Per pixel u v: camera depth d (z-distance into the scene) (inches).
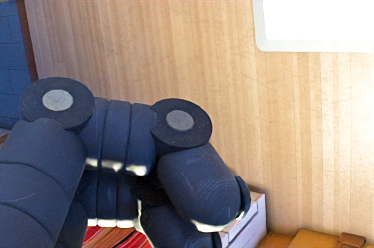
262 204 62.74
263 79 59.47
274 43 56.71
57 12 82.43
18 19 90.62
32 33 89.07
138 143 4.82
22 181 4.00
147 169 4.96
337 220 57.81
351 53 51.02
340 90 53.07
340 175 55.92
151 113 5.01
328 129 55.39
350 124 53.36
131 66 74.22
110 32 75.15
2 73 100.14
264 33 57.14
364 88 51.11
